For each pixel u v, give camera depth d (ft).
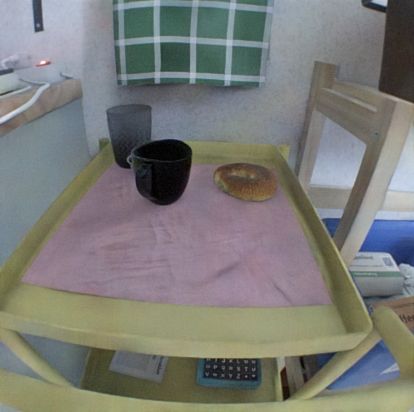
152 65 1.246
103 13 1.251
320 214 2.084
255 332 0.666
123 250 0.918
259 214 1.148
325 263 0.883
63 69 1.352
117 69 1.262
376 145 0.838
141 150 1.141
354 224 1.004
